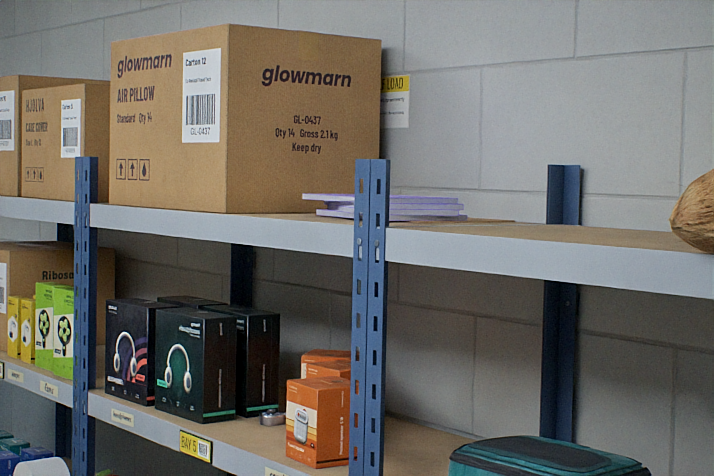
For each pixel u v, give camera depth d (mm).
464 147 2220
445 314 2269
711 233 1256
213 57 2185
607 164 1948
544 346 2000
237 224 2064
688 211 1268
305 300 2639
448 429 2268
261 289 2781
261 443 2119
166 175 2332
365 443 1781
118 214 2428
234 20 2858
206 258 2980
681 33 1828
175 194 2305
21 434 3960
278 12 2707
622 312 1928
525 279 2100
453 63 2241
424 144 2311
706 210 1251
